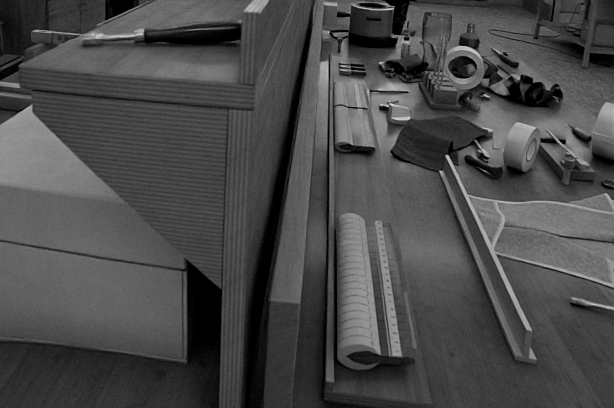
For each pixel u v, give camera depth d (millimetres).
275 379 402
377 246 620
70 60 373
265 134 430
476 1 8345
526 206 767
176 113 350
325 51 1652
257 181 394
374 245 622
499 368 480
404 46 1620
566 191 830
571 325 539
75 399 418
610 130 917
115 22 505
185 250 366
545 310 557
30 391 426
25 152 499
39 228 444
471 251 662
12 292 458
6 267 454
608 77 4599
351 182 813
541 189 837
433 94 1216
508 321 528
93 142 359
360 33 1746
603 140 922
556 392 467
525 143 872
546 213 748
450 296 578
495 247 673
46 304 457
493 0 8782
